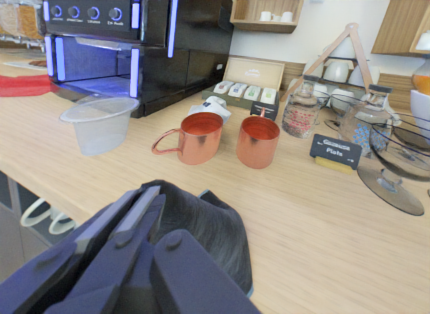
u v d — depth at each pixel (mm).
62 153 218
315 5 706
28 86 443
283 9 739
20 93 393
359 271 129
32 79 451
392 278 127
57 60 390
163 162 223
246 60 688
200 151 220
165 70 364
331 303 110
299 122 319
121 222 53
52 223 243
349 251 142
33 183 179
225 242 108
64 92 371
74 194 165
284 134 346
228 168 226
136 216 56
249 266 119
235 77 691
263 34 799
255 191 193
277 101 477
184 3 373
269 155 230
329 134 371
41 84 458
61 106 356
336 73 468
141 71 299
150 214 61
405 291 121
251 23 622
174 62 389
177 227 84
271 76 648
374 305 112
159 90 360
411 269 135
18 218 269
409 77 623
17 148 218
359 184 225
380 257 141
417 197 213
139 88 305
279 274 122
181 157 225
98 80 469
